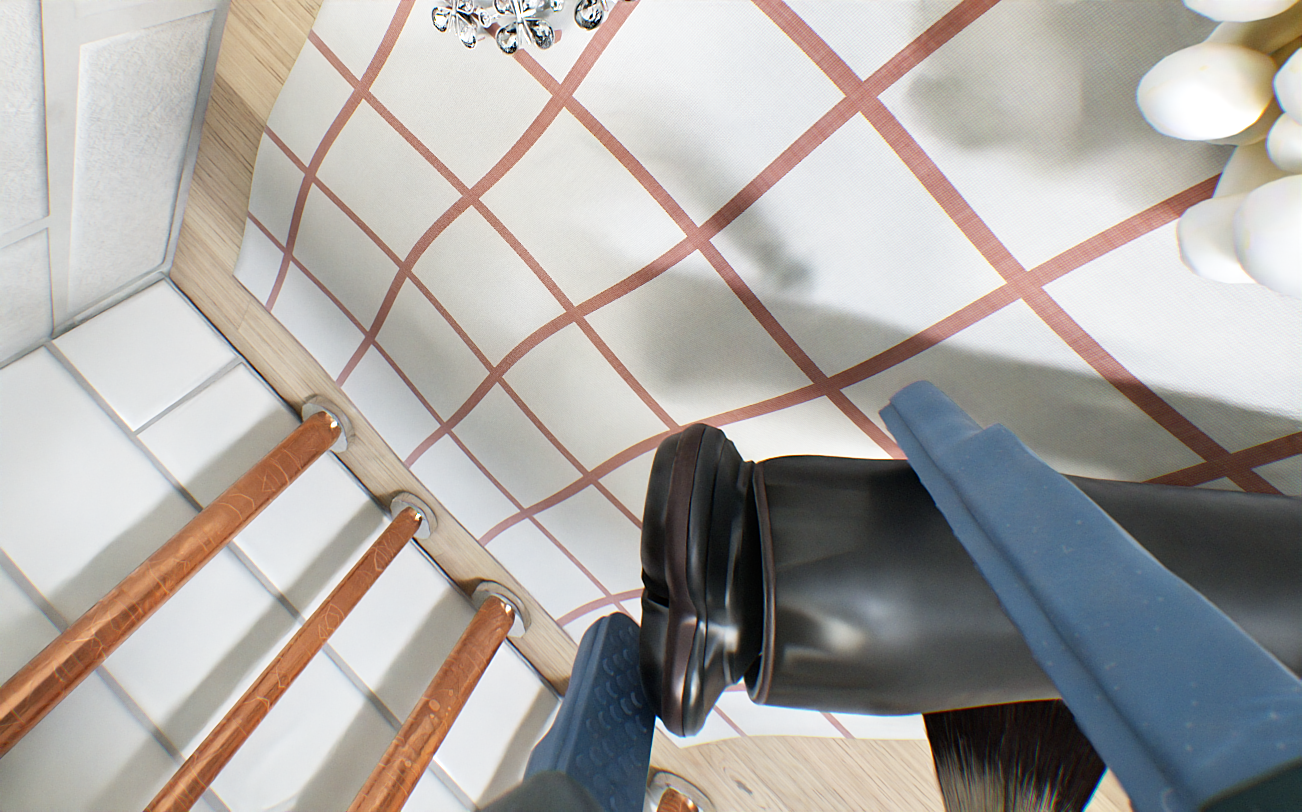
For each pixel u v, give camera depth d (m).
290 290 0.351
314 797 0.325
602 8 0.171
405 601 0.394
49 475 0.344
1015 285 0.161
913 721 0.250
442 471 0.355
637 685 0.141
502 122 0.222
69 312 0.388
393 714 0.362
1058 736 0.189
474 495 0.349
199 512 0.369
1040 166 0.147
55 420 0.358
